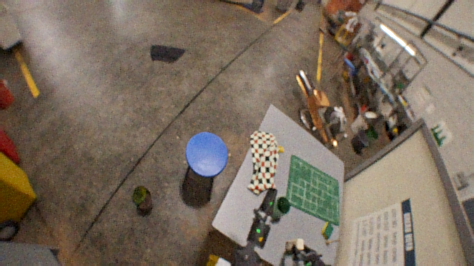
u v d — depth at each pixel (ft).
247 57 9.105
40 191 2.850
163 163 4.790
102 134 4.491
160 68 6.695
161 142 5.095
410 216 1.517
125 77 5.889
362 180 3.019
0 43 3.400
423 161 1.617
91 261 2.782
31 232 2.277
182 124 5.666
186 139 5.435
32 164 3.008
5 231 1.712
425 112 8.451
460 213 0.825
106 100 5.110
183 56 7.531
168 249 3.694
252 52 9.597
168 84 6.371
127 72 6.047
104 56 6.102
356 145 7.997
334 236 2.634
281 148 3.218
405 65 12.339
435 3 8.368
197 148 3.714
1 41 3.405
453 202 0.945
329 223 2.660
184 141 5.377
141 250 3.442
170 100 6.010
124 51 6.617
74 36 6.173
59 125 3.964
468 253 0.612
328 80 11.514
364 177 2.994
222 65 8.005
